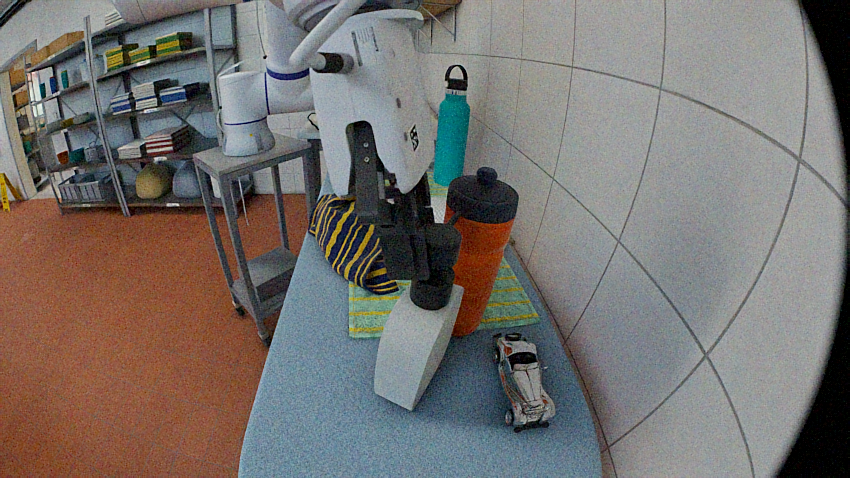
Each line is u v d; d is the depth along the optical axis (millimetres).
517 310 372
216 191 2400
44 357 1052
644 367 215
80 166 2241
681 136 182
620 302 284
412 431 250
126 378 1090
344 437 248
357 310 393
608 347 292
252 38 2099
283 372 315
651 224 239
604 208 332
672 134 195
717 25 88
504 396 270
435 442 237
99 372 1081
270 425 257
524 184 589
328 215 510
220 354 1287
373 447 237
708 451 71
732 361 90
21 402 755
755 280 83
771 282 62
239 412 1036
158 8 218
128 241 2115
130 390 1039
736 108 98
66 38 1652
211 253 1990
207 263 1893
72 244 2061
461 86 604
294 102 997
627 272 278
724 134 120
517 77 578
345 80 148
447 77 607
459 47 986
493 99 733
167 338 1338
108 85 2278
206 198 1174
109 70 1895
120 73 2138
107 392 997
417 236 203
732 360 90
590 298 352
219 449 881
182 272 1806
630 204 278
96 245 2057
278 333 365
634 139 262
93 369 1086
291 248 2036
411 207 186
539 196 526
